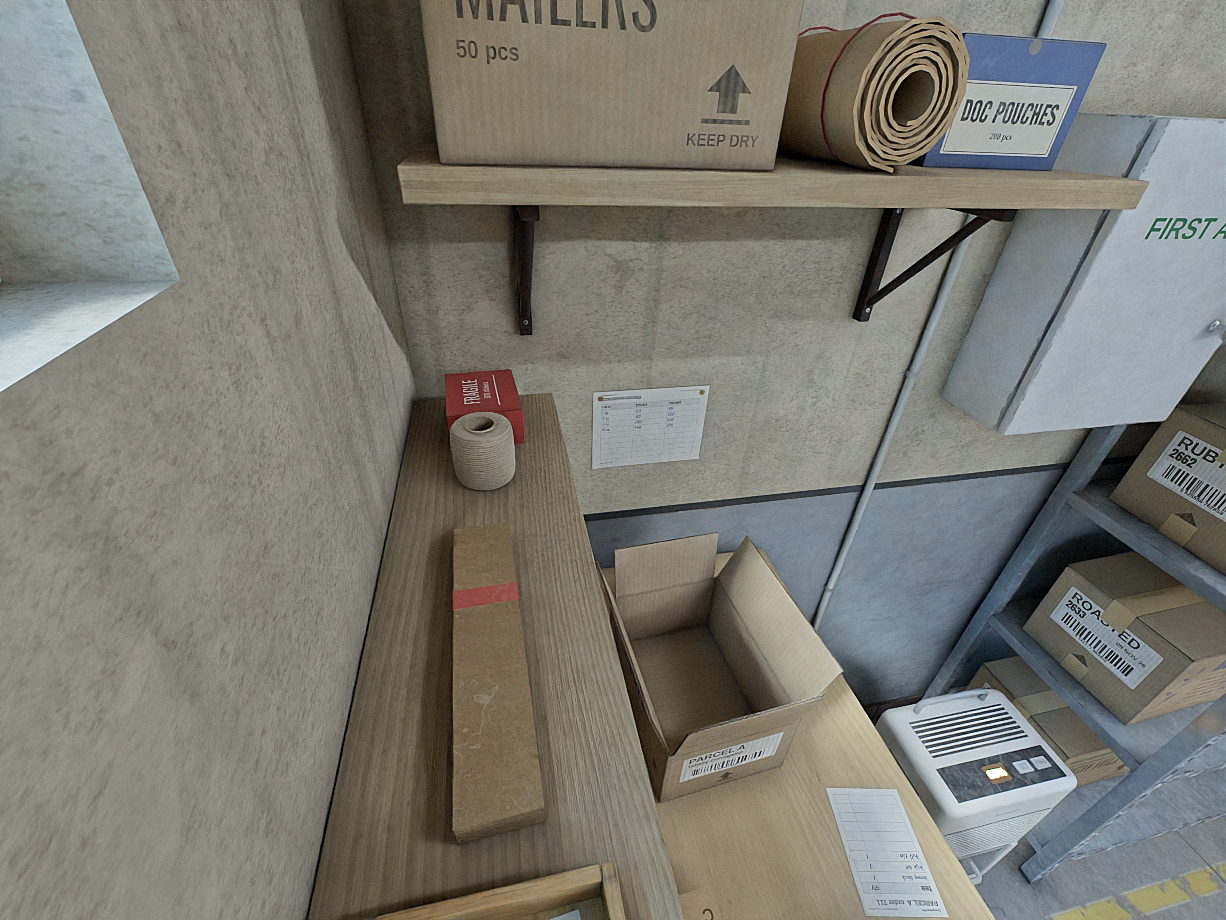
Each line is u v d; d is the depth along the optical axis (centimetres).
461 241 69.2
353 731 36.5
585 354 81.7
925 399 101.6
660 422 91.5
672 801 71.8
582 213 70.4
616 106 43.6
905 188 50.9
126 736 16.9
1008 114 58.0
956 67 47.5
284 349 32.0
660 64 42.6
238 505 25.0
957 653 155.4
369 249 56.5
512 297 74.6
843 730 81.0
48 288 20.4
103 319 18.0
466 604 43.4
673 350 84.5
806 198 49.5
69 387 15.9
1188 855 145.7
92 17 18.2
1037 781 110.4
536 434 69.5
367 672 40.2
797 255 80.0
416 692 39.0
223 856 21.5
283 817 26.8
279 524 29.2
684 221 73.7
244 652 24.4
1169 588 120.9
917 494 116.6
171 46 22.8
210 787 21.0
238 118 28.5
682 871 65.3
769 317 84.8
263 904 24.2
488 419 58.9
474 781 32.2
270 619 27.2
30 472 14.3
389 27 56.2
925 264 72.6
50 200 19.7
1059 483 122.3
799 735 80.1
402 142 62.0
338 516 39.2
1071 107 58.7
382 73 58.2
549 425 71.6
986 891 137.2
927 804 110.8
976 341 93.0
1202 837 149.5
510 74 40.8
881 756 77.9
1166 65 75.7
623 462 94.5
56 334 16.8
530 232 54.8
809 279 82.6
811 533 116.4
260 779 24.9
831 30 58.4
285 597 29.2
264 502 27.7
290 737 28.3
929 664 162.3
